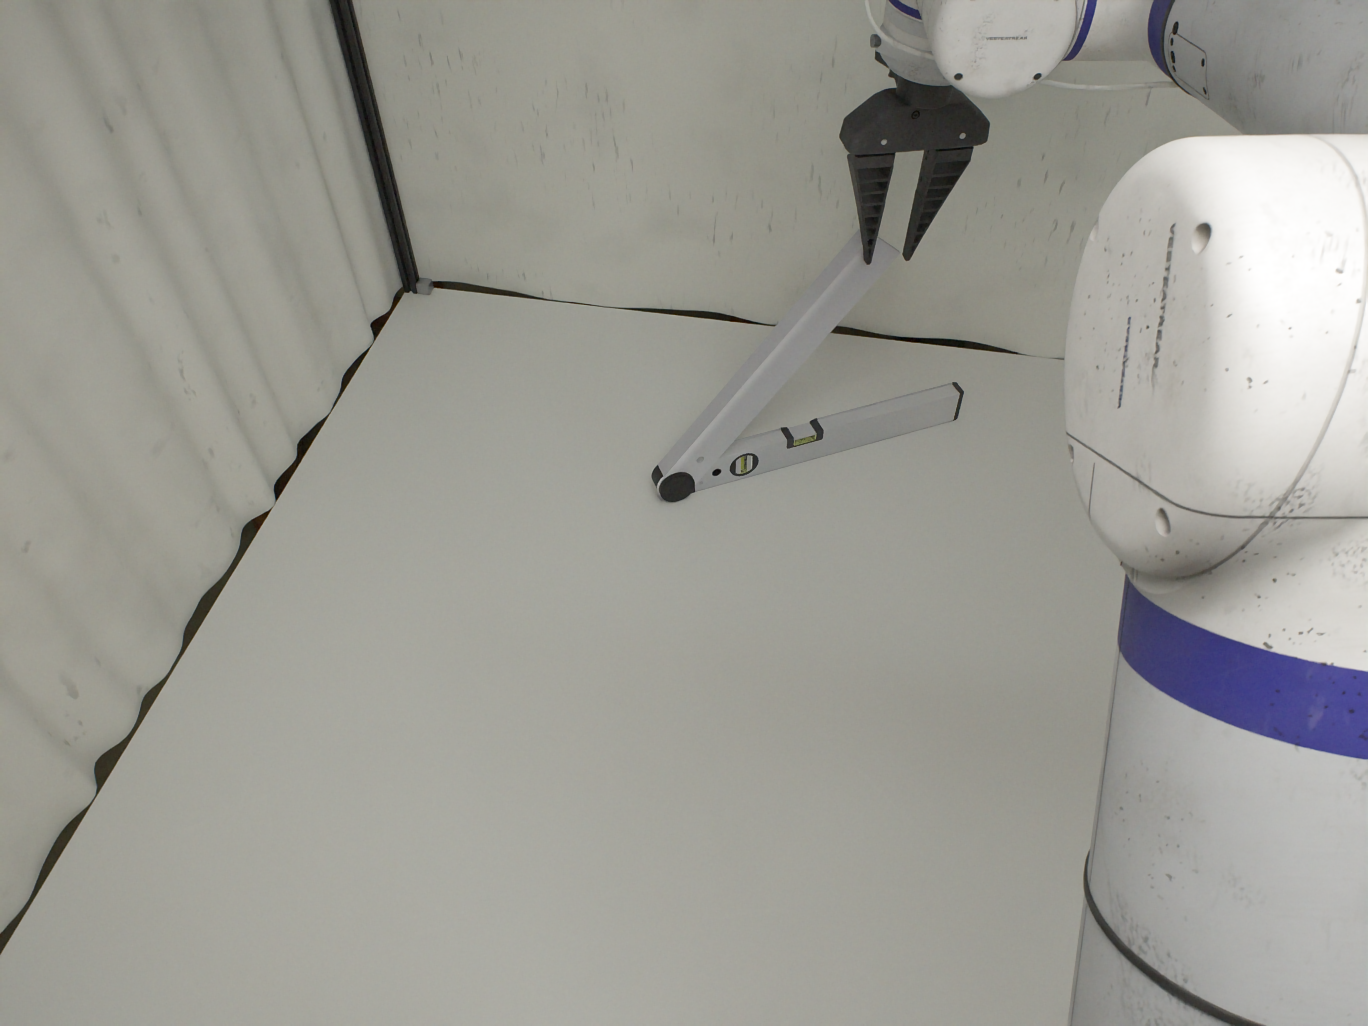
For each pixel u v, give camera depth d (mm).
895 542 1229
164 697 1097
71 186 905
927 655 1124
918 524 1247
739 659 1123
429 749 1054
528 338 1483
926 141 984
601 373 1432
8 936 1717
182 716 1081
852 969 910
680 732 1065
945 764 1039
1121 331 328
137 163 978
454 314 1521
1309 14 550
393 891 958
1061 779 1027
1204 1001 339
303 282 1291
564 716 1078
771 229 1384
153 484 1063
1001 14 715
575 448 1337
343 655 1130
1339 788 301
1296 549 288
